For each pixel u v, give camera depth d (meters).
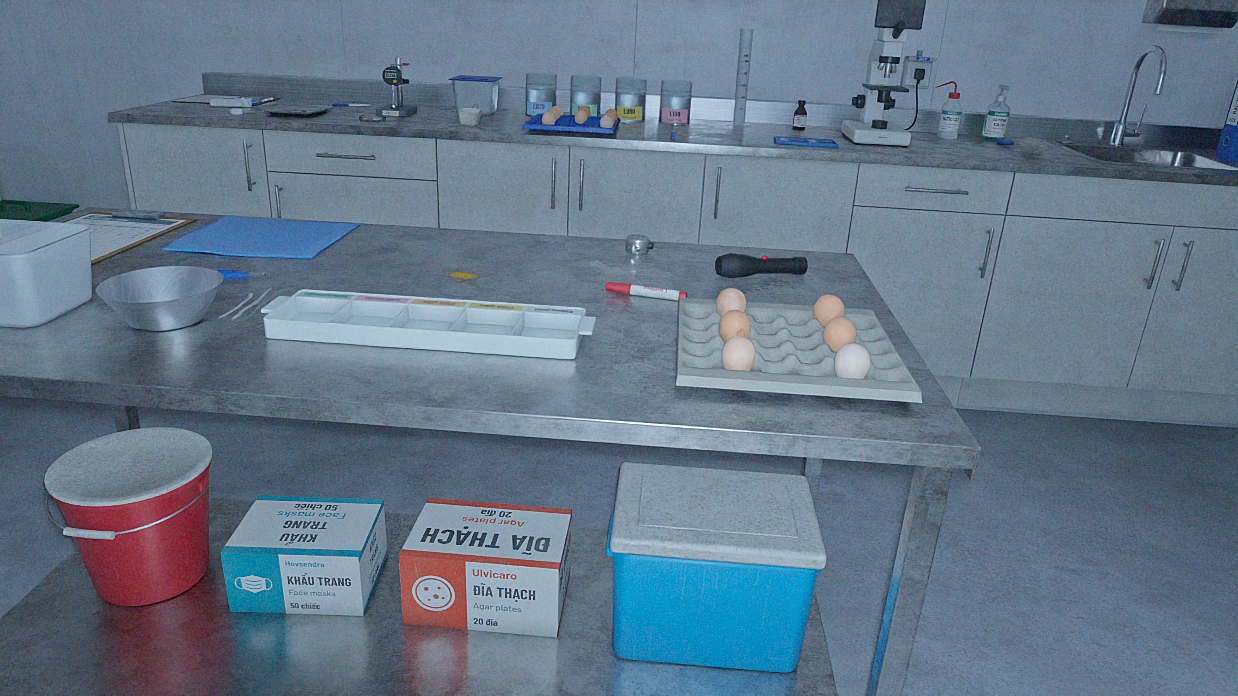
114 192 3.651
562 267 1.530
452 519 1.692
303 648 1.565
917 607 1.092
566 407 1.014
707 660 1.559
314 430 2.742
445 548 1.603
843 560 2.220
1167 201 2.710
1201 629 2.019
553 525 1.688
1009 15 3.125
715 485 1.630
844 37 3.198
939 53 3.196
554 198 2.818
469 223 2.915
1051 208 2.747
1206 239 2.745
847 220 2.813
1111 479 2.669
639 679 1.531
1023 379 2.976
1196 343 2.879
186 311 1.166
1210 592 2.154
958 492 2.559
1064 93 3.212
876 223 2.809
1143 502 2.548
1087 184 2.710
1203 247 2.756
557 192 2.851
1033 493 2.571
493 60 3.326
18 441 2.592
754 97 3.305
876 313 1.374
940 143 2.979
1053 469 2.713
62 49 3.434
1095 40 3.134
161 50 3.407
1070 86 3.201
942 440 0.977
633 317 1.308
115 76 3.460
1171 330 2.869
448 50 3.325
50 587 1.685
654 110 3.289
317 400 1.007
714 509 1.553
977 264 2.835
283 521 1.693
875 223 2.809
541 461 2.624
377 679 1.503
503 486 2.482
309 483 2.450
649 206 2.845
